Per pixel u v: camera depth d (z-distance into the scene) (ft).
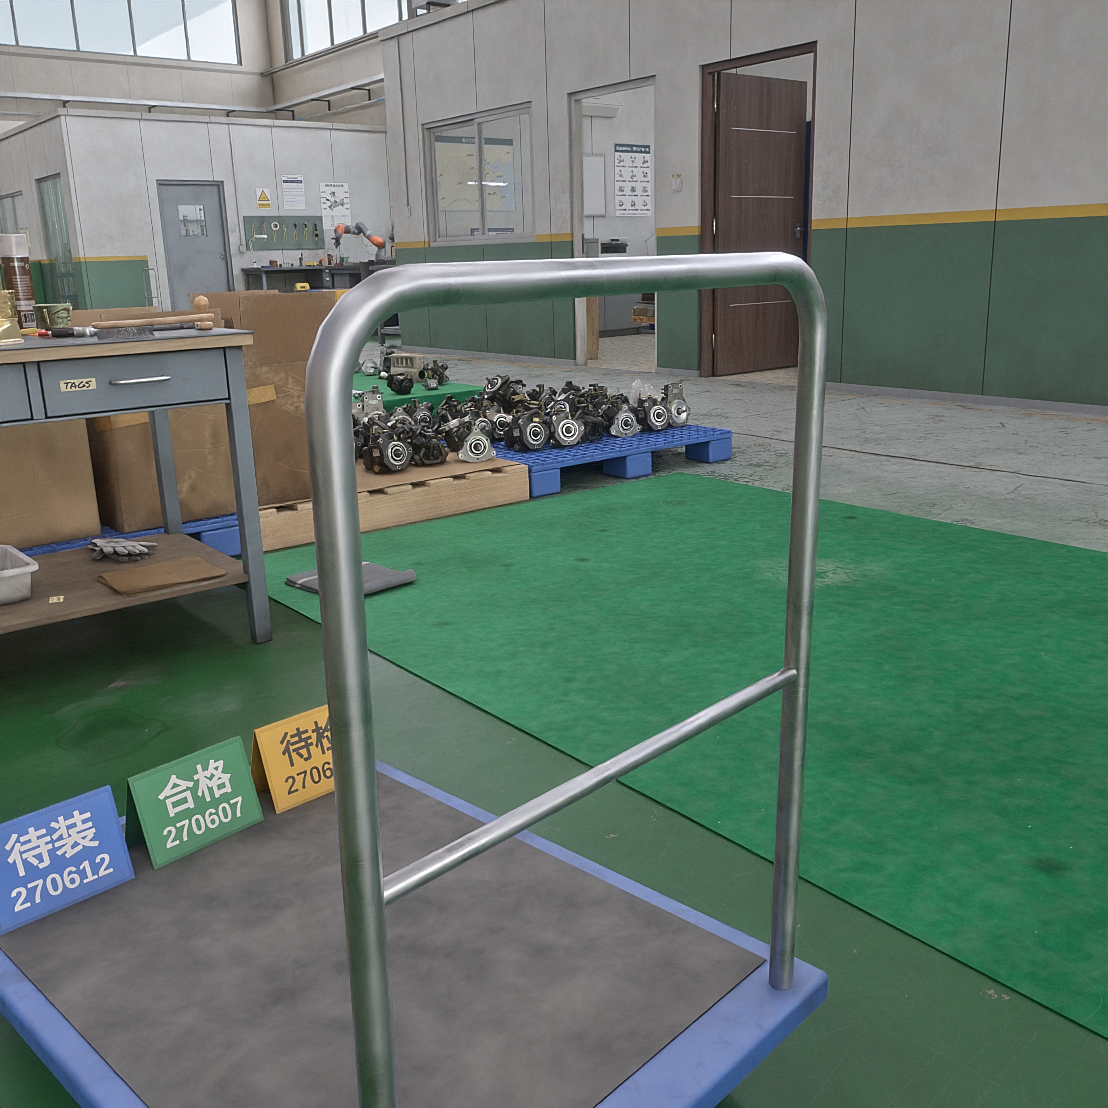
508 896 4.166
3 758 6.671
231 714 7.225
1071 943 4.595
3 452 9.715
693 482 14.009
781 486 13.676
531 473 13.348
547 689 7.457
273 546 11.352
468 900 4.147
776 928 3.552
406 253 34.873
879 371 21.790
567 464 13.643
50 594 8.071
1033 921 4.751
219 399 8.065
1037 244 18.806
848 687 7.341
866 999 4.308
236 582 8.376
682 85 24.449
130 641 8.698
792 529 3.190
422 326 34.937
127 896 4.241
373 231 57.830
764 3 22.307
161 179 50.682
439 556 10.868
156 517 10.605
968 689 7.243
